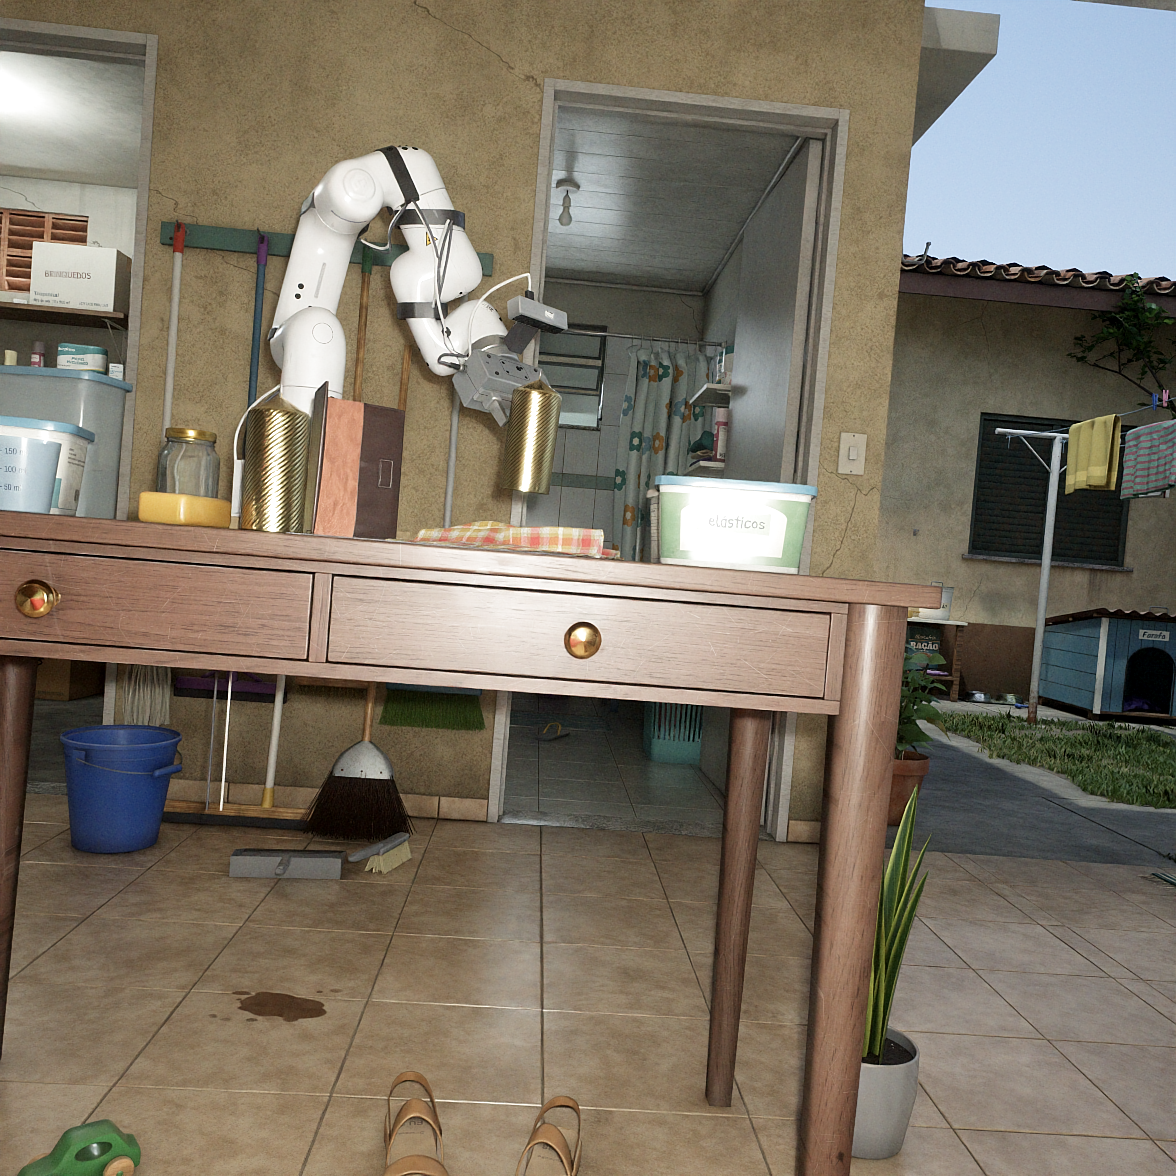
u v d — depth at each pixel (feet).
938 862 9.271
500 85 9.189
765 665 3.100
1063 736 18.079
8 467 3.144
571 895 7.538
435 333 4.490
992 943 7.248
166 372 8.870
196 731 9.237
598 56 9.226
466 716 9.106
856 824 3.089
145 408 9.120
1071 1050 5.638
